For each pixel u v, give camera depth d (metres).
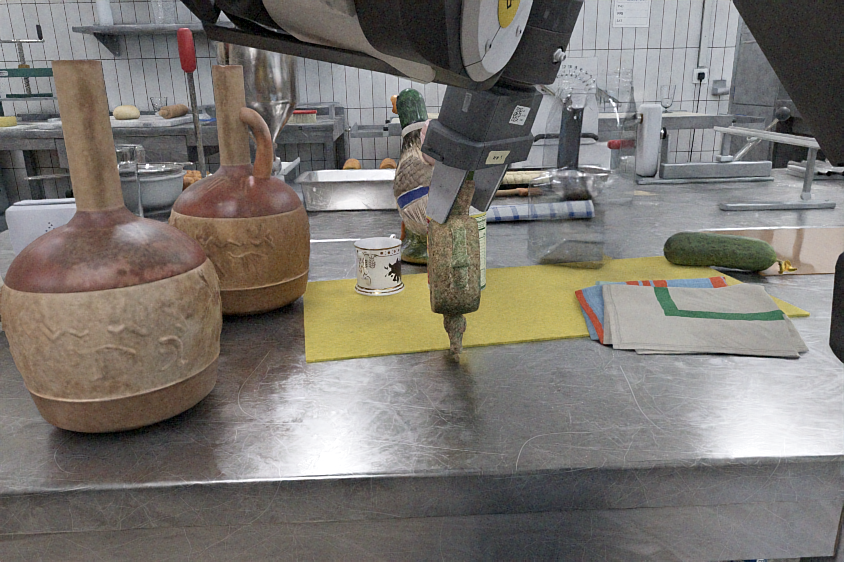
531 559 0.495
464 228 0.563
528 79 0.518
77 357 0.462
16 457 0.489
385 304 0.793
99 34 3.575
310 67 3.837
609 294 0.758
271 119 1.359
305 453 0.486
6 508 0.456
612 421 0.522
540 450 0.484
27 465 0.478
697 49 3.890
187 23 3.720
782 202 1.297
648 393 0.566
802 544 0.501
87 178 0.488
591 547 0.494
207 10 0.300
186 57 1.272
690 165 1.609
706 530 0.493
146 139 3.247
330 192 1.343
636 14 3.815
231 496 0.460
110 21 3.560
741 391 0.566
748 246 0.879
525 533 0.488
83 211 0.496
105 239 0.480
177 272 0.492
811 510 0.491
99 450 0.496
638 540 0.494
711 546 0.498
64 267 0.460
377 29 0.257
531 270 0.917
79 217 0.496
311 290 0.851
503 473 0.463
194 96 1.309
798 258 0.953
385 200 1.354
